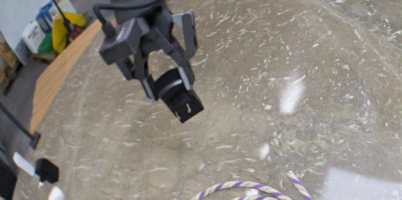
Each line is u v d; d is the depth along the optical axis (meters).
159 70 0.677
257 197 0.456
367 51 0.608
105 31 0.248
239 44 0.678
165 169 0.516
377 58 0.594
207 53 0.679
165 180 0.502
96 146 0.574
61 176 0.539
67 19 2.270
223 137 0.539
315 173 0.476
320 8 0.711
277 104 0.563
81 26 2.596
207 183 0.490
